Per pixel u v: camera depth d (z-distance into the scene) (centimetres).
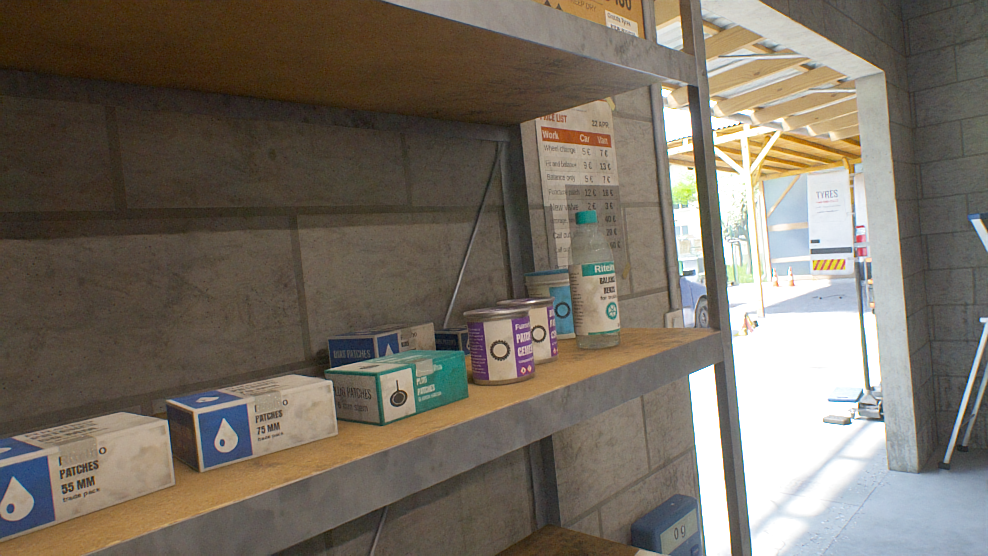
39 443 44.5
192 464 52.4
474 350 75.5
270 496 45.5
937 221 402.1
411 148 111.4
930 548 286.0
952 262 398.8
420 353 70.5
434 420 60.4
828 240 1286.4
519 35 68.0
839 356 720.1
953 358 403.1
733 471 102.8
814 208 1301.7
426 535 109.0
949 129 393.7
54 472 42.6
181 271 82.7
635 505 155.7
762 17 249.8
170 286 81.7
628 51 83.7
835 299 1267.8
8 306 69.6
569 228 141.9
